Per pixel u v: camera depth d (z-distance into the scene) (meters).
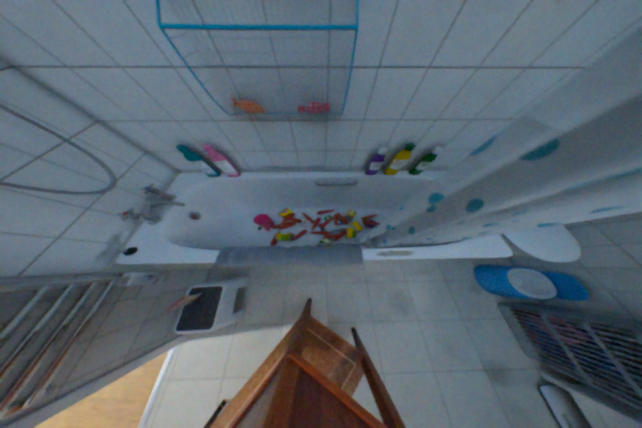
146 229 0.596
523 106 0.481
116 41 0.326
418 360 0.766
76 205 0.453
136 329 0.592
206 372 0.738
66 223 0.433
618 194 0.169
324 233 0.976
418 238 0.446
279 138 0.585
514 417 0.665
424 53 0.354
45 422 0.650
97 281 0.448
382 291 0.941
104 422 0.651
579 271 0.767
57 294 0.418
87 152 0.445
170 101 0.447
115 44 0.330
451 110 0.489
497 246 0.565
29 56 0.346
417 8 0.291
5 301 0.349
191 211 0.734
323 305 0.897
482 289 0.950
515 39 0.334
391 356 0.774
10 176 0.357
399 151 0.666
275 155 0.676
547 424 0.654
